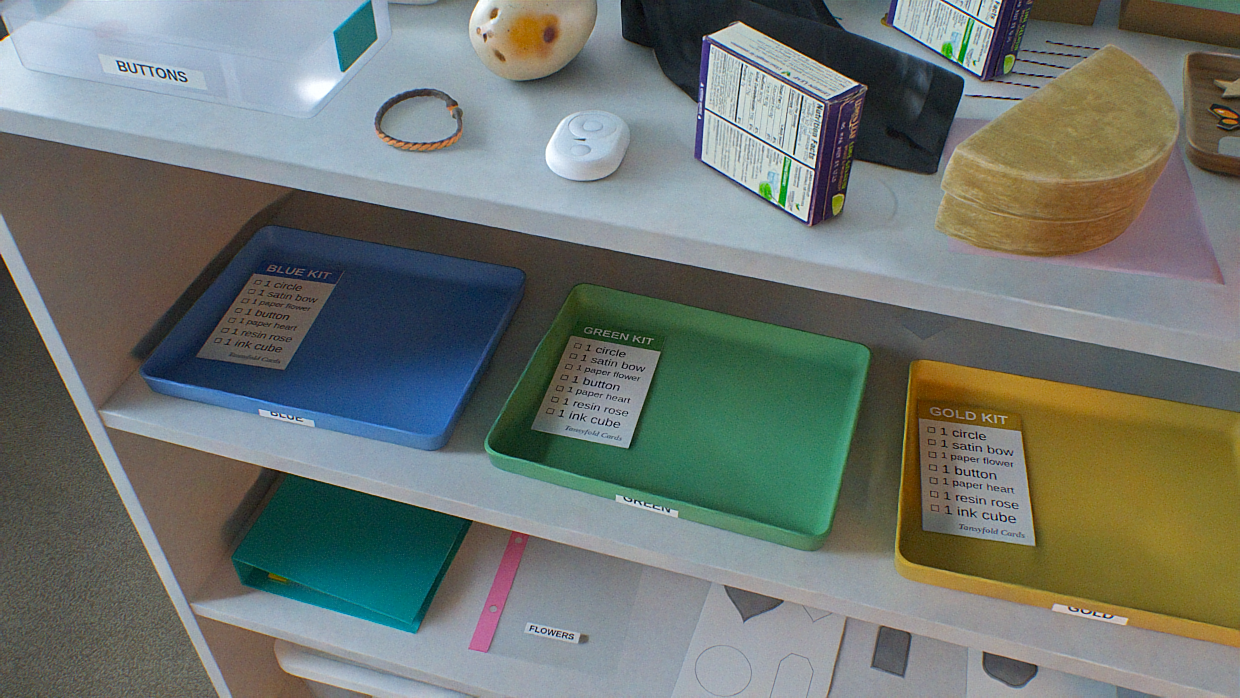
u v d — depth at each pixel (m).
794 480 0.772
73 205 0.753
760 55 0.529
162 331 0.878
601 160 0.571
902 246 0.536
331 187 0.590
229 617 0.994
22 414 1.690
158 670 1.369
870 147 0.594
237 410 0.819
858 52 0.594
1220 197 0.569
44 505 1.560
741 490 0.765
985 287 0.514
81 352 0.791
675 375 0.849
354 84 0.648
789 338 0.863
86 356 0.797
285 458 0.788
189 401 0.829
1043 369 0.861
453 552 1.040
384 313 0.900
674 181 0.576
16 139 0.692
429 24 0.705
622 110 0.629
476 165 0.586
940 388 0.839
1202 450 0.795
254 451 0.794
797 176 0.534
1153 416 0.812
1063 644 0.680
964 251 0.533
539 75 0.638
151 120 0.617
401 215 1.005
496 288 0.923
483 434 0.806
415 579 0.997
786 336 0.863
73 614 1.428
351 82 0.650
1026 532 0.737
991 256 0.531
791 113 0.518
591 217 0.552
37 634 1.406
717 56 0.540
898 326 0.897
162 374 0.841
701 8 0.667
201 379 0.842
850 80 0.513
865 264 0.526
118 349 0.830
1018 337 0.888
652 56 0.676
